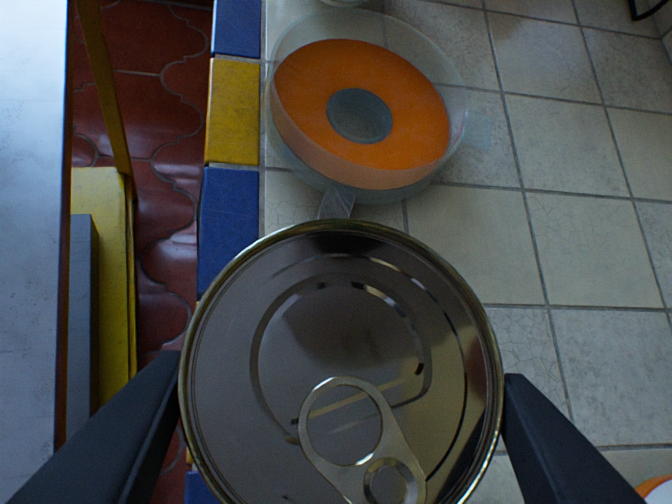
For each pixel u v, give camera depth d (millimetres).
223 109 432
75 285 982
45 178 478
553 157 496
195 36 1593
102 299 1082
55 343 426
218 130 423
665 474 395
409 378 128
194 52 1568
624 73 569
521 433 117
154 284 1269
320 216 393
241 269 129
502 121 500
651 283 463
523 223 457
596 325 433
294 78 423
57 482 92
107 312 1074
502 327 412
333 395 123
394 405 125
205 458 115
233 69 451
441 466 123
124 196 1181
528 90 524
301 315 127
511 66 532
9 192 466
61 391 434
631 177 509
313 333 127
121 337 1061
